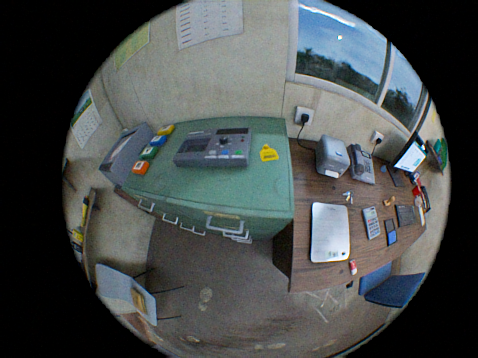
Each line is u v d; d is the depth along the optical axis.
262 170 0.374
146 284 0.629
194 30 0.139
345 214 0.386
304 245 0.356
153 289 0.622
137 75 0.232
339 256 0.304
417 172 0.403
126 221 0.656
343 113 0.445
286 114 0.532
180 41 0.170
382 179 0.490
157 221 1.090
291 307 0.653
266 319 0.590
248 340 0.412
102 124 0.275
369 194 0.443
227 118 0.559
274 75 0.368
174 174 0.375
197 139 0.405
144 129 0.502
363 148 0.590
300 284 0.283
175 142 0.478
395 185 0.450
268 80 0.392
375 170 0.528
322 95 0.402
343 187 0.471
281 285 0.794
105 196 0.425
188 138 0.410
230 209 0.305
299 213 0.419
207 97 0.470
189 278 0.798
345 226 0.360
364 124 0.447
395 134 0.381
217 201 0.321
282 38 0.208
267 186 0.344
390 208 0.384
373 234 0.323
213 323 0.529
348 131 0.526
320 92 0.392
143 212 0.915
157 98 0.421
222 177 0.363
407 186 0.447
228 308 0.659
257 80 0.396
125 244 0.573
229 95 0.466
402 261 0.493
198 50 0.246
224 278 0.834
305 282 0.285
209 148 0.369
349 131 0.523
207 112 0.548
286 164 0.386
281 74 0.359
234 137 0.394
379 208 0.396
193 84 0.398
